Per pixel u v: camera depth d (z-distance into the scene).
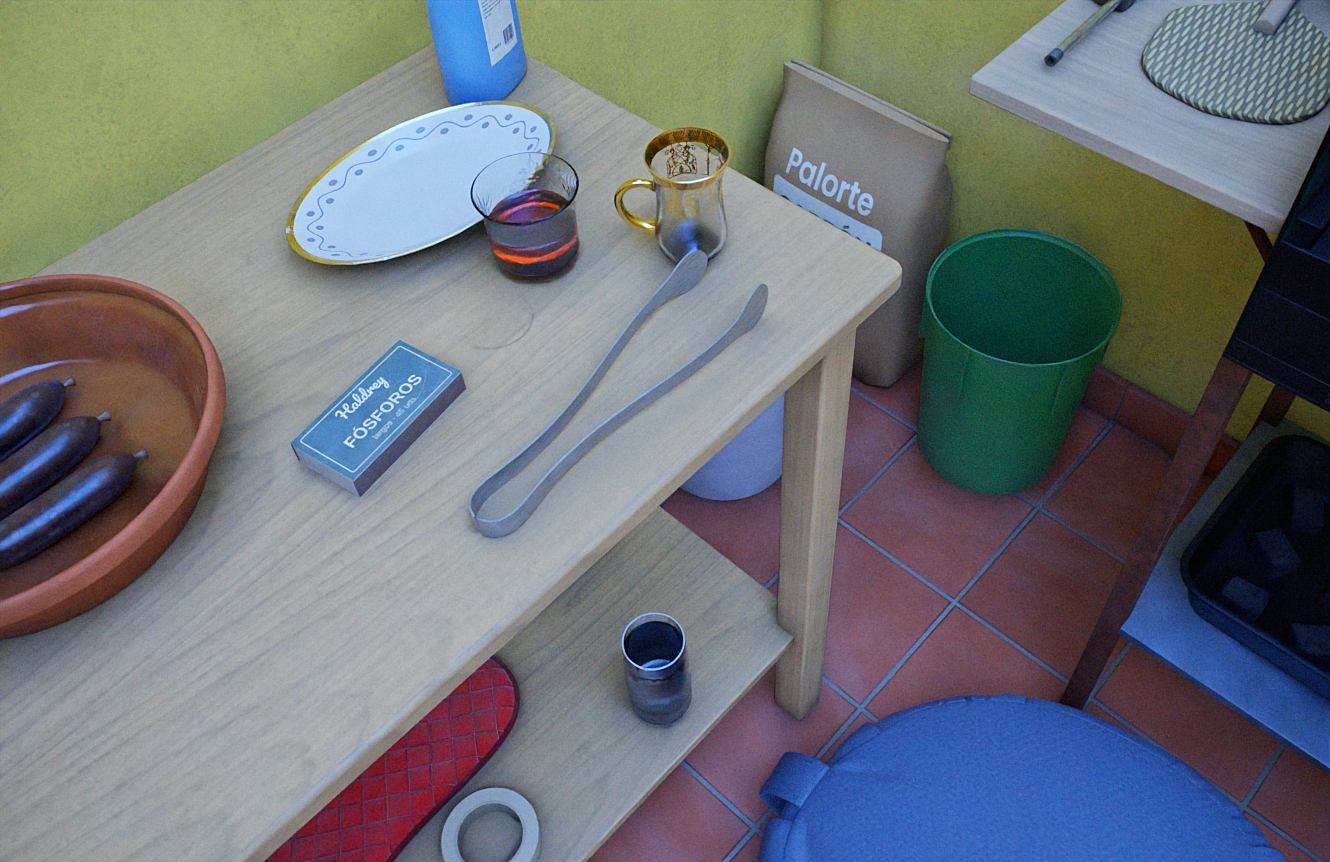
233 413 0.811
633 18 1.343
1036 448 1.533
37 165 0.915
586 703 1.240
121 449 0.784
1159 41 0.947
